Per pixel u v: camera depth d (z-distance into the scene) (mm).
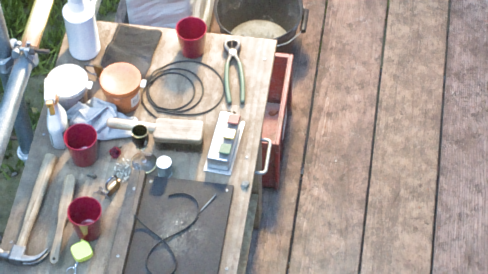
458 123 4372
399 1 4713
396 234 4106
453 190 4206
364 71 4514
